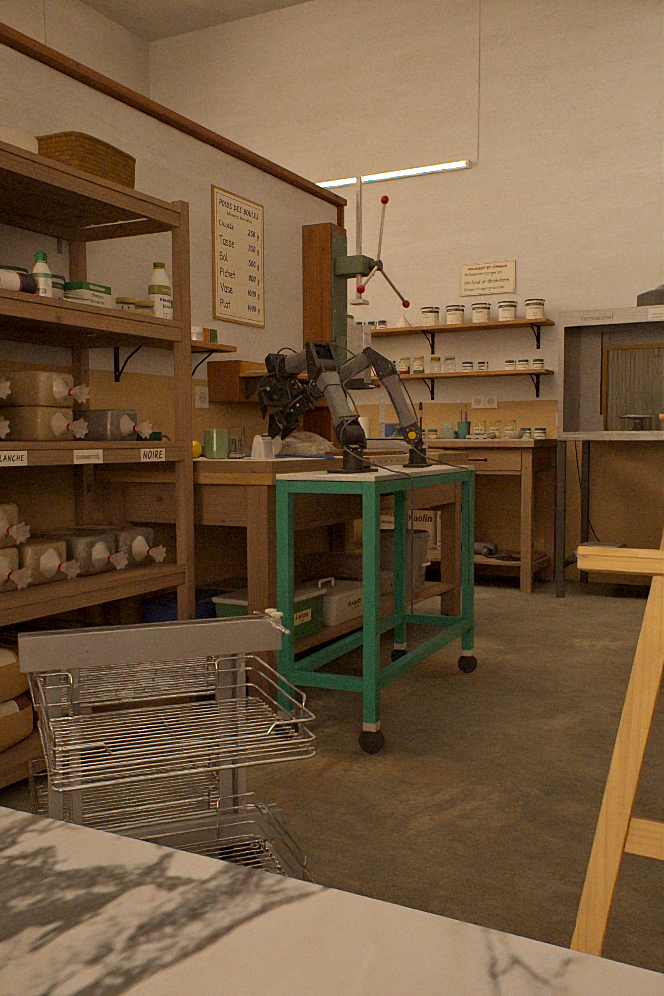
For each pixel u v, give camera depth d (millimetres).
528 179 5742
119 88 3142
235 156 3837
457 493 4348
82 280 2996
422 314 5952
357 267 4241
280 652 2686
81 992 227
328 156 6368
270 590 2869
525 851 1991
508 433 5418
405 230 6138
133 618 3188
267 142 6585
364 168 6249
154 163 3368
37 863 296
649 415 5048
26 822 327
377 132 6190
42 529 2818
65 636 1744
